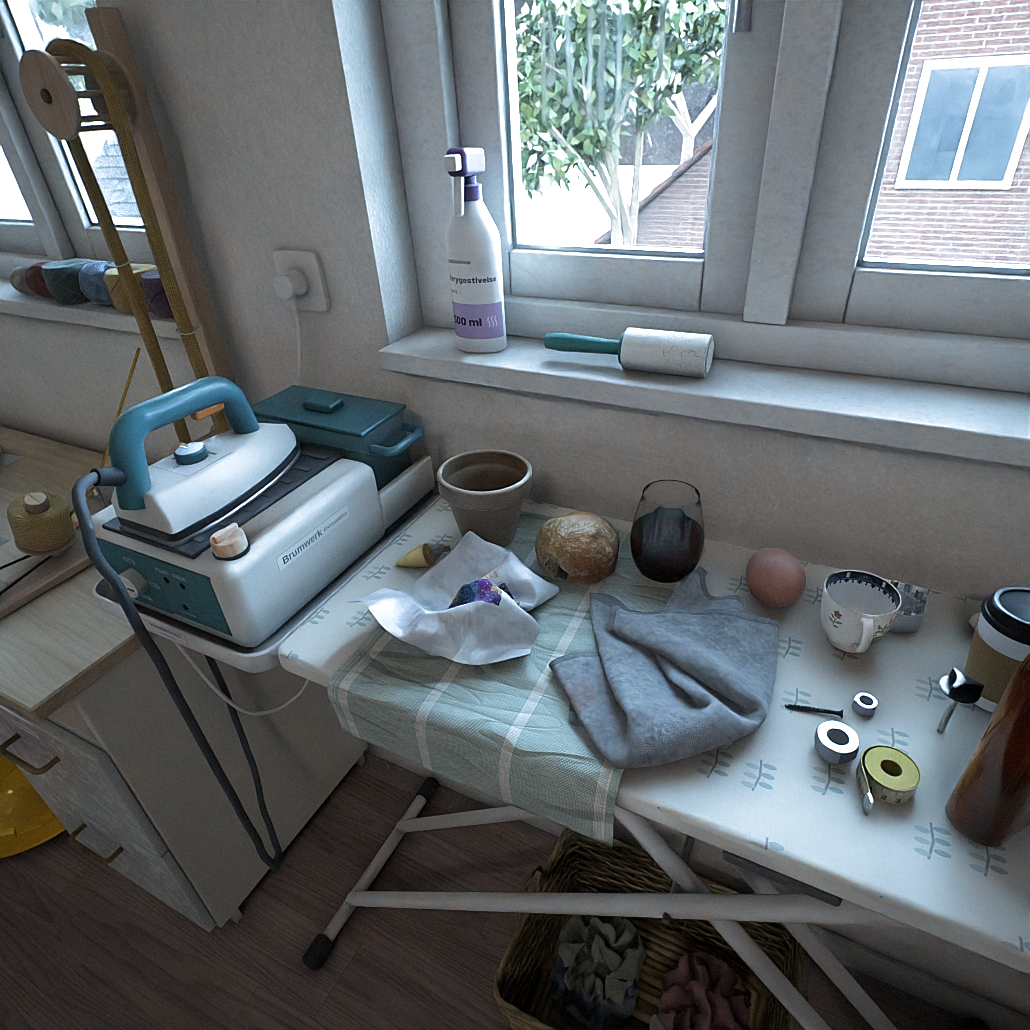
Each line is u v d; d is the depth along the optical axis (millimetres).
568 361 848
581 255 871
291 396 949
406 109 842
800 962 1038
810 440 741
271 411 907
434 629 629
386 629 635
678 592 706
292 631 729
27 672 902
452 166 743
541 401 878
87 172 887
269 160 876
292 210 901
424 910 1320
